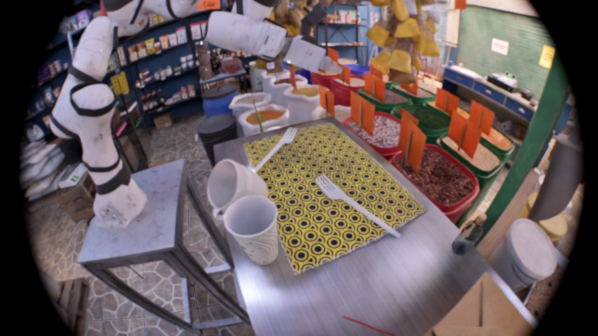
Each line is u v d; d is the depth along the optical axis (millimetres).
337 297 297
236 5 378
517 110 1523
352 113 1039
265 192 435
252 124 1346
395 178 507
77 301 769
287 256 359
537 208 250
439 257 325
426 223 392
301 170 544
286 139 656
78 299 788
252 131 1307
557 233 275
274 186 503
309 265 343
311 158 581
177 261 464
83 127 298
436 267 311
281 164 567
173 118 3419
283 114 1459
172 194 568
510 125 1839
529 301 276
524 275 255
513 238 314
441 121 1173
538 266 240
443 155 855
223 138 1434
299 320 270
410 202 436
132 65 2522
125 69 2490
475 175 746
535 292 285
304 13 2932
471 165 765
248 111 1484
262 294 306
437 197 655
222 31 363
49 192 1709
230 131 1454
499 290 191
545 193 229
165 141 2775
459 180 706
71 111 269
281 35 356
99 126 330
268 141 663
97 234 428
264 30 383
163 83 2983
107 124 358
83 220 1537
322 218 423
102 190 405
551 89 156
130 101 1950
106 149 388
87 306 840
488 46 3136
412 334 227
